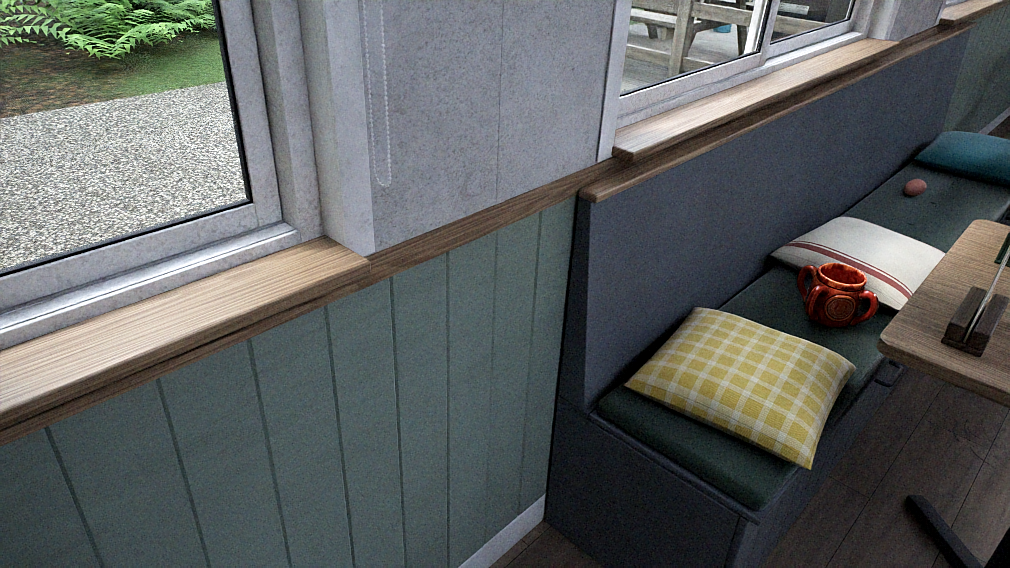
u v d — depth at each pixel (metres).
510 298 1.261
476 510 1.477
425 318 1.104
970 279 1.377
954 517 1.819
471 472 1.399
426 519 1.342
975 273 1.398
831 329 1.722
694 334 1.509
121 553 0.854
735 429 1.332
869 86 2.206
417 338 1.109
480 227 1.114
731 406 1.338
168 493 0.870
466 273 1.137
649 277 1.520
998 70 3.970
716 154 1.575
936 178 2.625
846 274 1.751
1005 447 2.053
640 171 1.352
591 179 1.302
